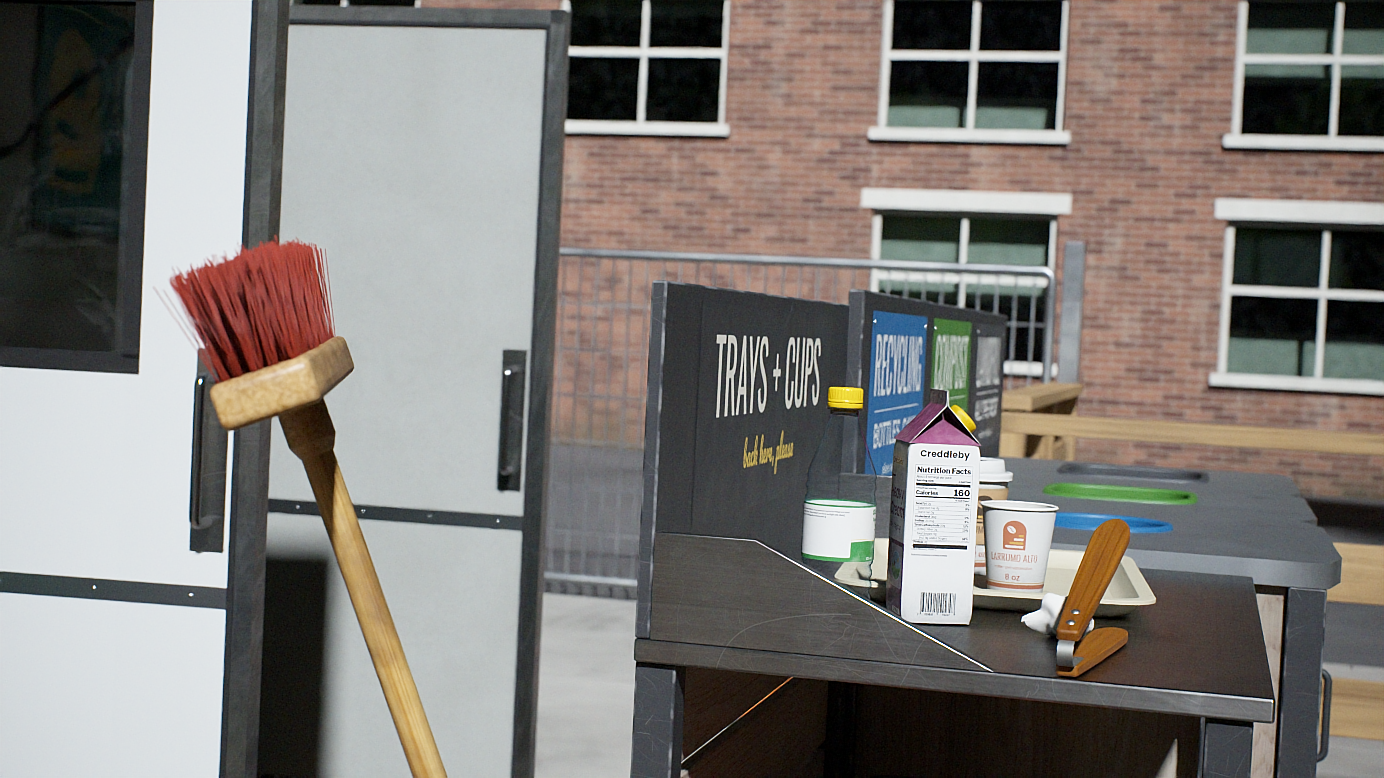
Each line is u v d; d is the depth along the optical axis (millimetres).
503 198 3791
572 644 7099
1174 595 2048
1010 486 3221
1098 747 2338
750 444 1901
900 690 2401
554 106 3765
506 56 3784
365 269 3851
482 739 3823
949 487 1748
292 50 3872
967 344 3413
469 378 3813
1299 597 2259
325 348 1290
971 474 1751
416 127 3824
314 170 3868
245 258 1151
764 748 2018
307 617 3891
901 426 2729
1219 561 2283
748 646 1569
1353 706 3946
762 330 1924
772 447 1998
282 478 3895
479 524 3814
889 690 2405
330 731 3886
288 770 3906
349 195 3854
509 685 3810
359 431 3860
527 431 3787
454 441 3822
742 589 1569
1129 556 2310
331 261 3865
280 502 3896
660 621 1588
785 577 1560
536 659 3812
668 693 1595
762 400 1941
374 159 3842
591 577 8284
